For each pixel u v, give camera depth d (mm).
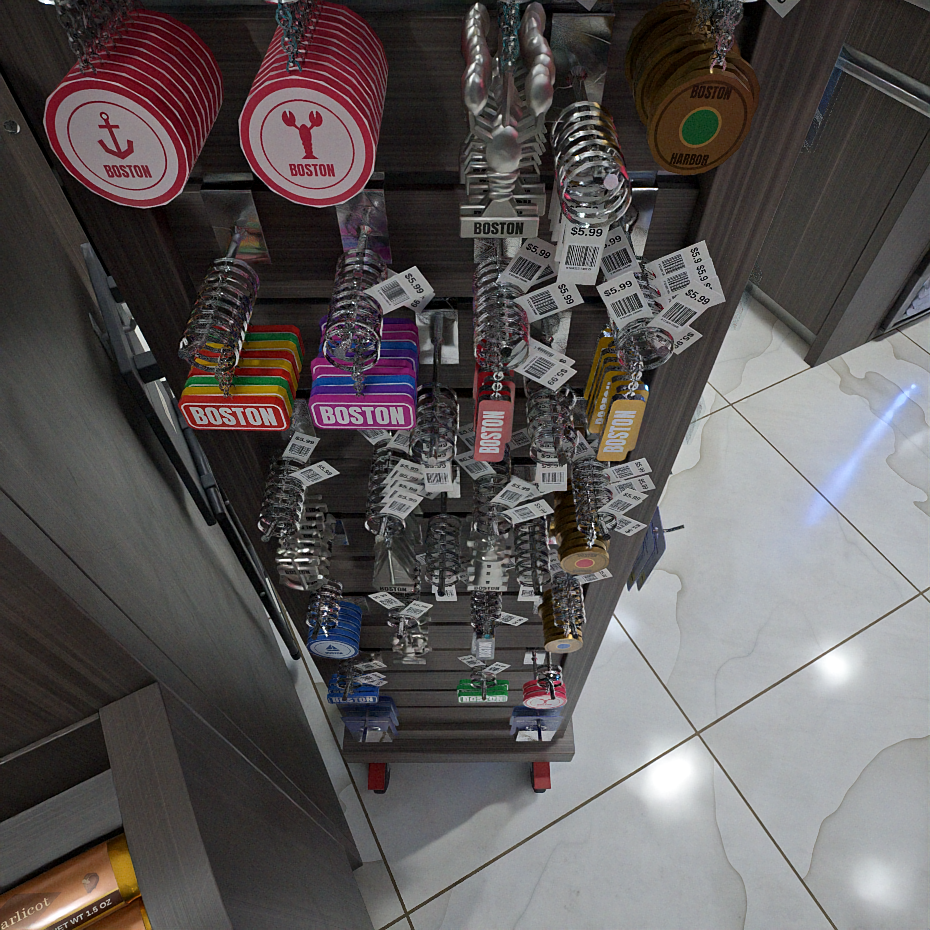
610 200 337
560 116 271
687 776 1263
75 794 428
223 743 505
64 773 423
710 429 1749
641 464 439
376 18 274
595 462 448
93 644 352
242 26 276
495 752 1109
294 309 397
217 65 262
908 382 1843
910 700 1343
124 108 220
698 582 1496
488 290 385
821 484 1648
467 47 235
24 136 1509
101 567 389
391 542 480
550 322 401
